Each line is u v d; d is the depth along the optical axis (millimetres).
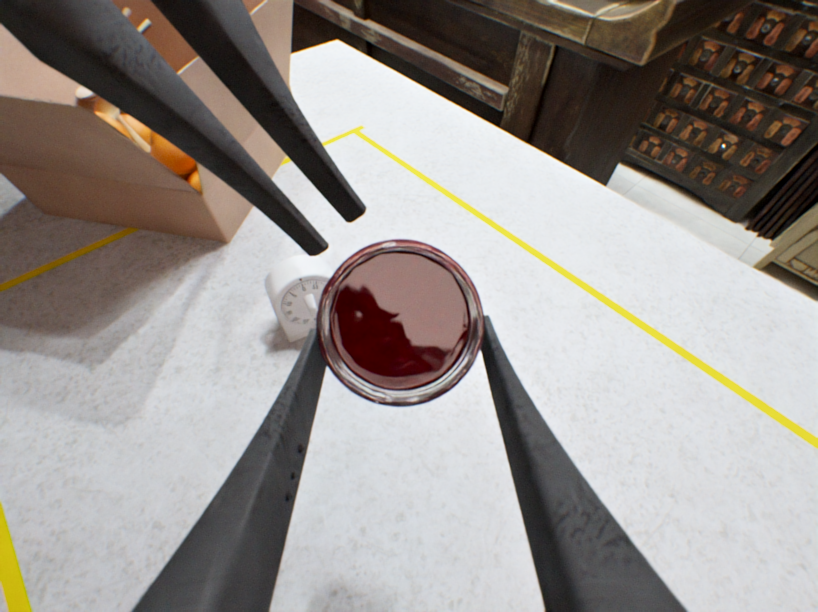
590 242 555
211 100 410
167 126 129
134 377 414
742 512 353
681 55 1612
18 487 349
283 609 303
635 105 1030
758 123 1548
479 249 541
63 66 119
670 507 354
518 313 478
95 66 113
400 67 1122
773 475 373
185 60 632
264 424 108
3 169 490
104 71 114
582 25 664
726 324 476
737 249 1715
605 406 409
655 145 1883
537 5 701
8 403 394
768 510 355
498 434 389
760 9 1373
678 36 653
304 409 125
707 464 377
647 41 607
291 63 866
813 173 1498
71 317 457
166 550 324
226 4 131
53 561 318
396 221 570
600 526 77
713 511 353
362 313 147
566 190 624
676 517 349
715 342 461
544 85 802
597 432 393
